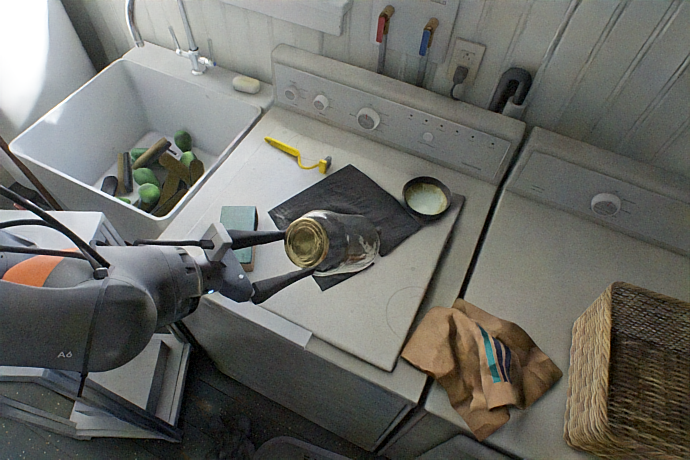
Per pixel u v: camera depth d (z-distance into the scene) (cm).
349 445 159.9
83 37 166.3
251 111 134.9
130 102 155.0
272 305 89.8
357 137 121.0
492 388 74.3
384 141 118.7
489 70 101.8
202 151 163.2
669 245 101.4
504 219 106.5
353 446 159.7
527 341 87.6
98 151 149.9
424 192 106.1
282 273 94.1
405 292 92.2
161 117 159.8
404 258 96.9
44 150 131.4
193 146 164.1
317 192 106.4
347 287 92.6
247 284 58.1
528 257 100.6
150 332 46.5
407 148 116.8
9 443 156.8
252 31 125.8
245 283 58.0
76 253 44.4
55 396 166.5
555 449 77.8
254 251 95.5
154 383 149.0
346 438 155.9
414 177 110.2
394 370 85.3
